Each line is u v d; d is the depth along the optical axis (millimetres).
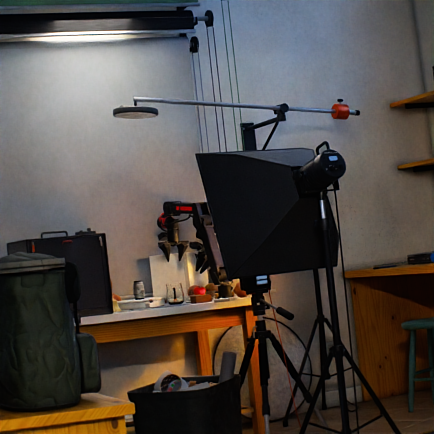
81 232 5048
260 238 4163
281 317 6128
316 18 6510
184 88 5963
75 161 5670
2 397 2941
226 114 6194
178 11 5939
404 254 6490
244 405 5833
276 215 4161
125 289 5663
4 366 2898
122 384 5723
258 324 4669
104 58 5817
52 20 5646
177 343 5874
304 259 4346
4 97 5580
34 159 5589
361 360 6236
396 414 5608
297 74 6403
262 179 4218
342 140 6448
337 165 4071
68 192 5630
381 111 6580
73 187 5644
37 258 2929
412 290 6433
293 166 4586
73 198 5635
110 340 5021
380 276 6366
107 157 5739
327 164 4051
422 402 5892
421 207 6584
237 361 5917
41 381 2841
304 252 4314
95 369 2962
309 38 6471
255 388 5231
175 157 5882
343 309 6281
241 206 4231
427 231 6575
